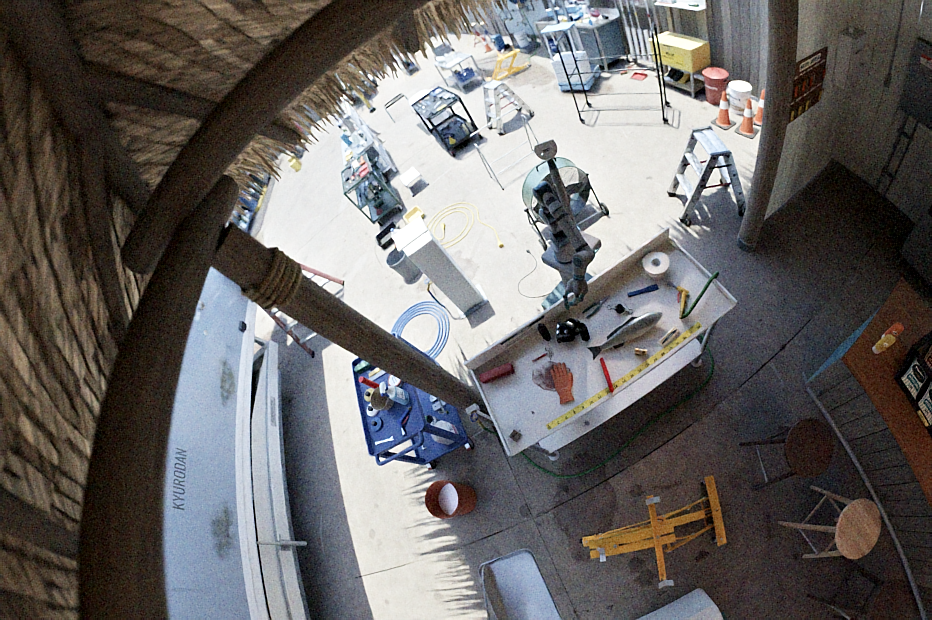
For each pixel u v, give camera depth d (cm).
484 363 197.7
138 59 39.7
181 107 57.0
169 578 118.4
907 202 112.3
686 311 149.9
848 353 89.3
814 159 175.5
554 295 264.4
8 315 25.8
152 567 25.4
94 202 46.6
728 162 193.0
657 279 165.6
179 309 56.0
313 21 52.4
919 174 86.6
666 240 171.9
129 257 69.3
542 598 112.9
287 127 120.7
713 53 275.1
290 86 60.9
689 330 145.0
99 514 23.1
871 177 146.0
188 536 151.4
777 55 86.4
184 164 61.8
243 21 54.6
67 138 35.3
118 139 47.8
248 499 222.8
